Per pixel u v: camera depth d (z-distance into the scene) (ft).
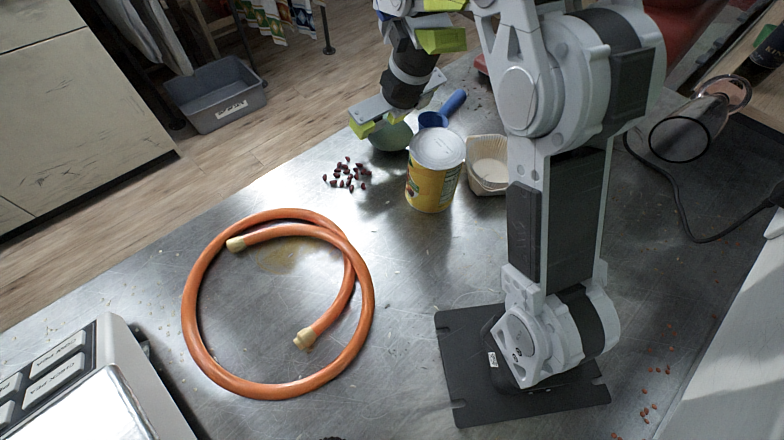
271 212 1.606
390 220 1.666
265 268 1.514
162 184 5.251
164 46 4.680
